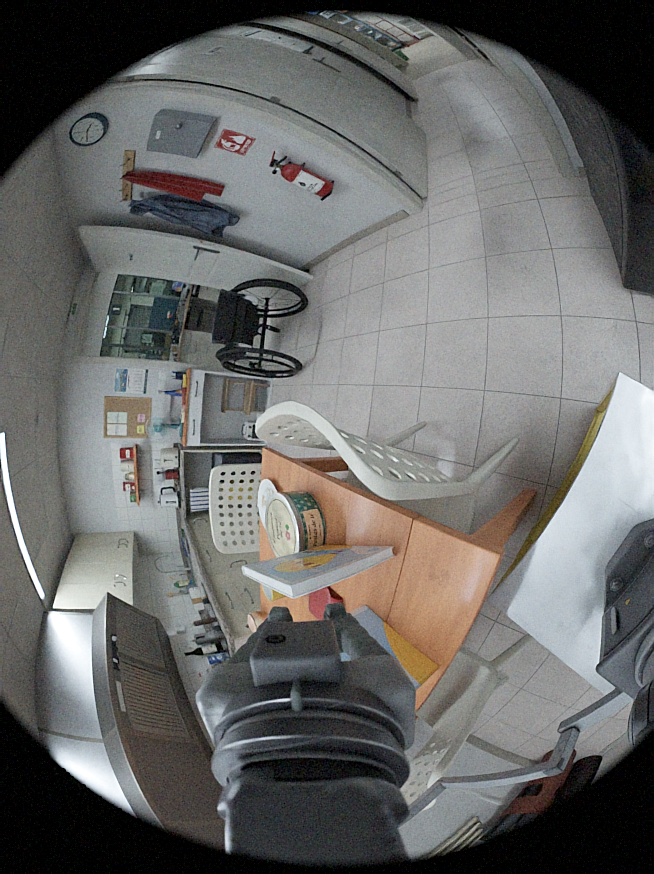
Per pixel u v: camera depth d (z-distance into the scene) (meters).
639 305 0.396
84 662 0.556
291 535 0.572
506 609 0.400
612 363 0.542
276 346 2.530
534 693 0.567
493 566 0.296
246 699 0.052
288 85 0.362
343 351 1.695
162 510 2.289
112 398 1.817
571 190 0.440
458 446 1.074
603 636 0.156
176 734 0.472
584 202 0.419
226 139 0.577
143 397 2.030
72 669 0.452
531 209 0.645
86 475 1.718
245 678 0.071
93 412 1.711
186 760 0.341
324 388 1.859
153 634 1.056
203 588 1.396
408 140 0.866
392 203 1.112
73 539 1.609
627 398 0.247
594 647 0.217
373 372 1.482
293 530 0.564
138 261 1.431
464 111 0.621
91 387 1.660
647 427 0.216
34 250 0.443
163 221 1.159
